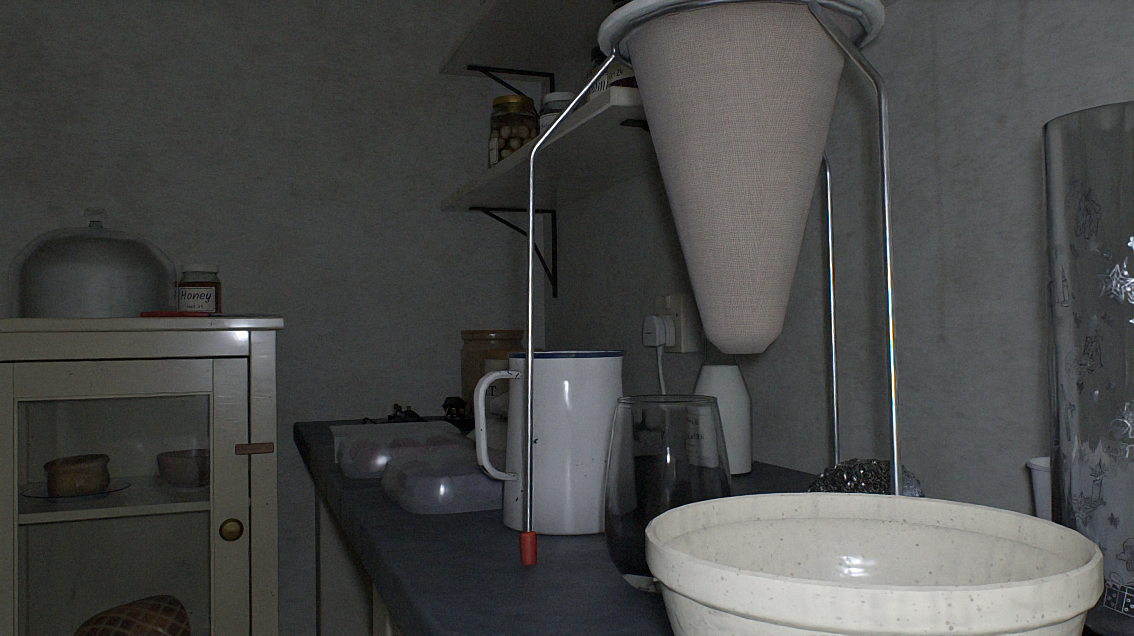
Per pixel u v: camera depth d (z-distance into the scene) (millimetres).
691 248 619
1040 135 755
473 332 1782
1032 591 282
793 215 600
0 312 1620
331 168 1826
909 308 904
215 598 1364
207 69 1750
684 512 413
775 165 585
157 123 1717
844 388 1001
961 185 838
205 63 1749
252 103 1777
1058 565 358
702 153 592
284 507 1779
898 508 432
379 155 1860
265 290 1777
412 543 722
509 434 780
